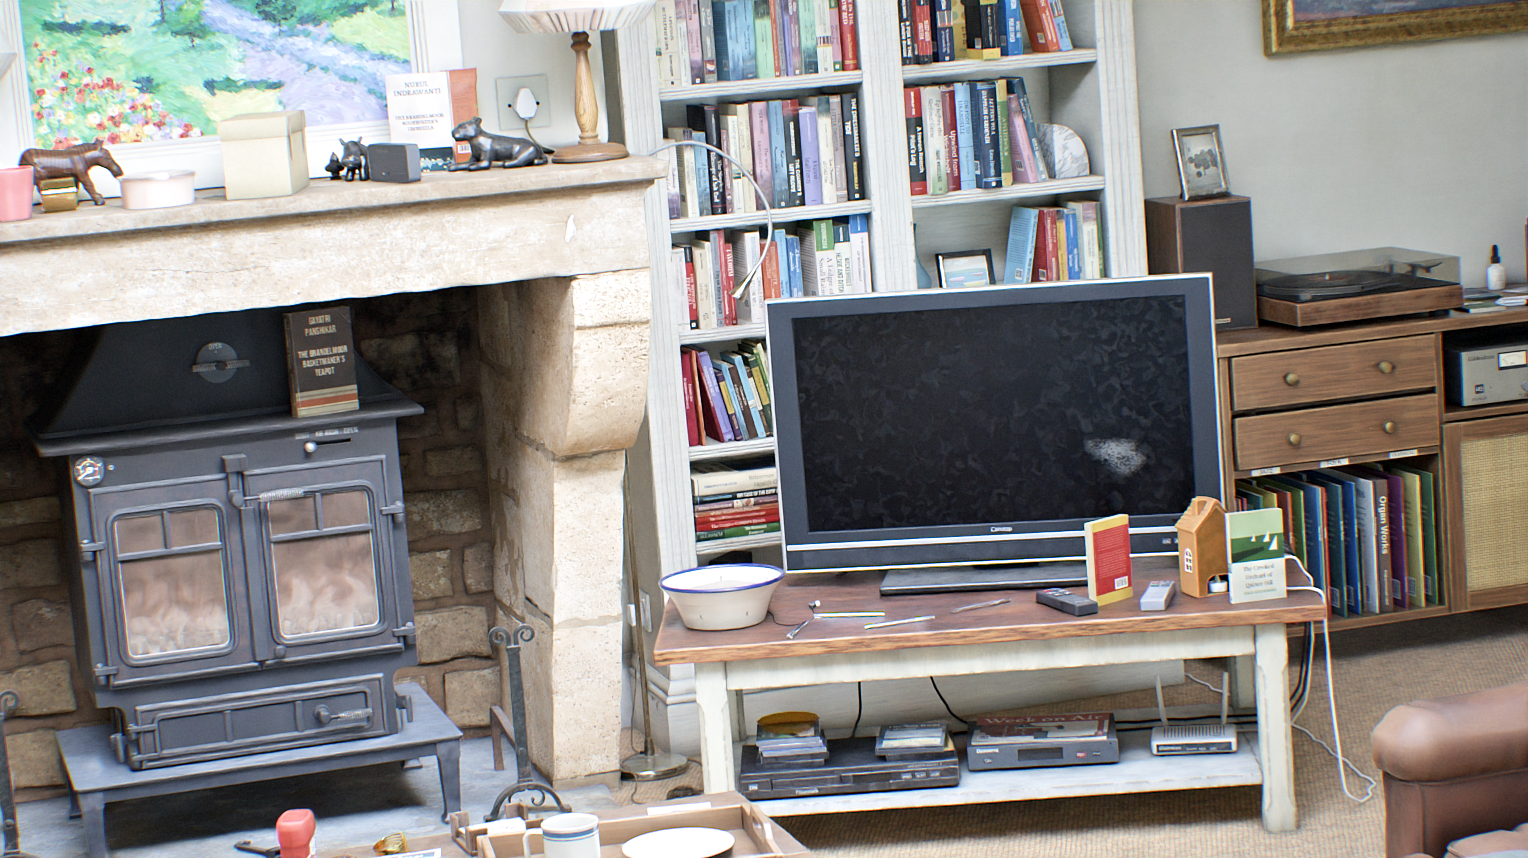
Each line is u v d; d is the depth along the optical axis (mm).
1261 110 7980
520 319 7018
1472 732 4812
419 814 6992
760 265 7354
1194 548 6457
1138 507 6727
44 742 7341
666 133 7562
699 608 6498
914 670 6414
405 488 7508
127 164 6613
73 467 6658
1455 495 7710
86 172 6426
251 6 6677
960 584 6693
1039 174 7506
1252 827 6483
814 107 7353
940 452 6764
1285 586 6417
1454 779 4821
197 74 6658
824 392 6777
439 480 7527
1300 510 7658
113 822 7122
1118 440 6710
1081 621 6352
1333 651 7906
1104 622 6349
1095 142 7564
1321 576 7687
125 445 6657
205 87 6664
